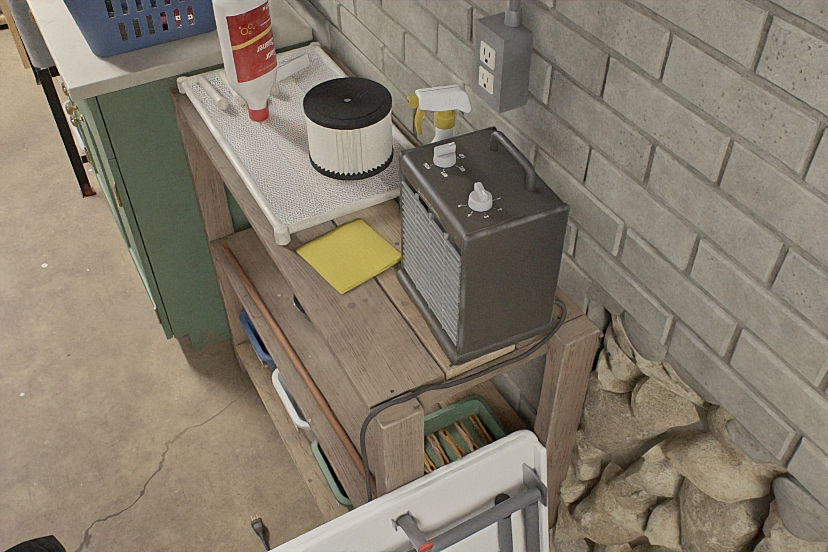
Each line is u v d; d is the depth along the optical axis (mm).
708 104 855
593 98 1035
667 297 1033
